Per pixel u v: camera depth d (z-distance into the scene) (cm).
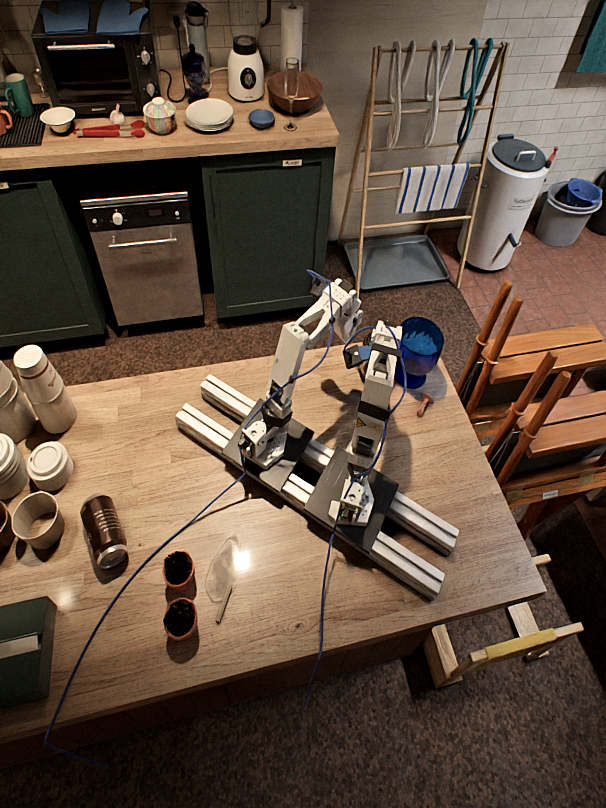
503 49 218.7
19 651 79.8
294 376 92.2
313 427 113.2
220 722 158.8
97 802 145.7
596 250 316.2
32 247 199.3
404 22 228.4
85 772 149.6
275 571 93.8
